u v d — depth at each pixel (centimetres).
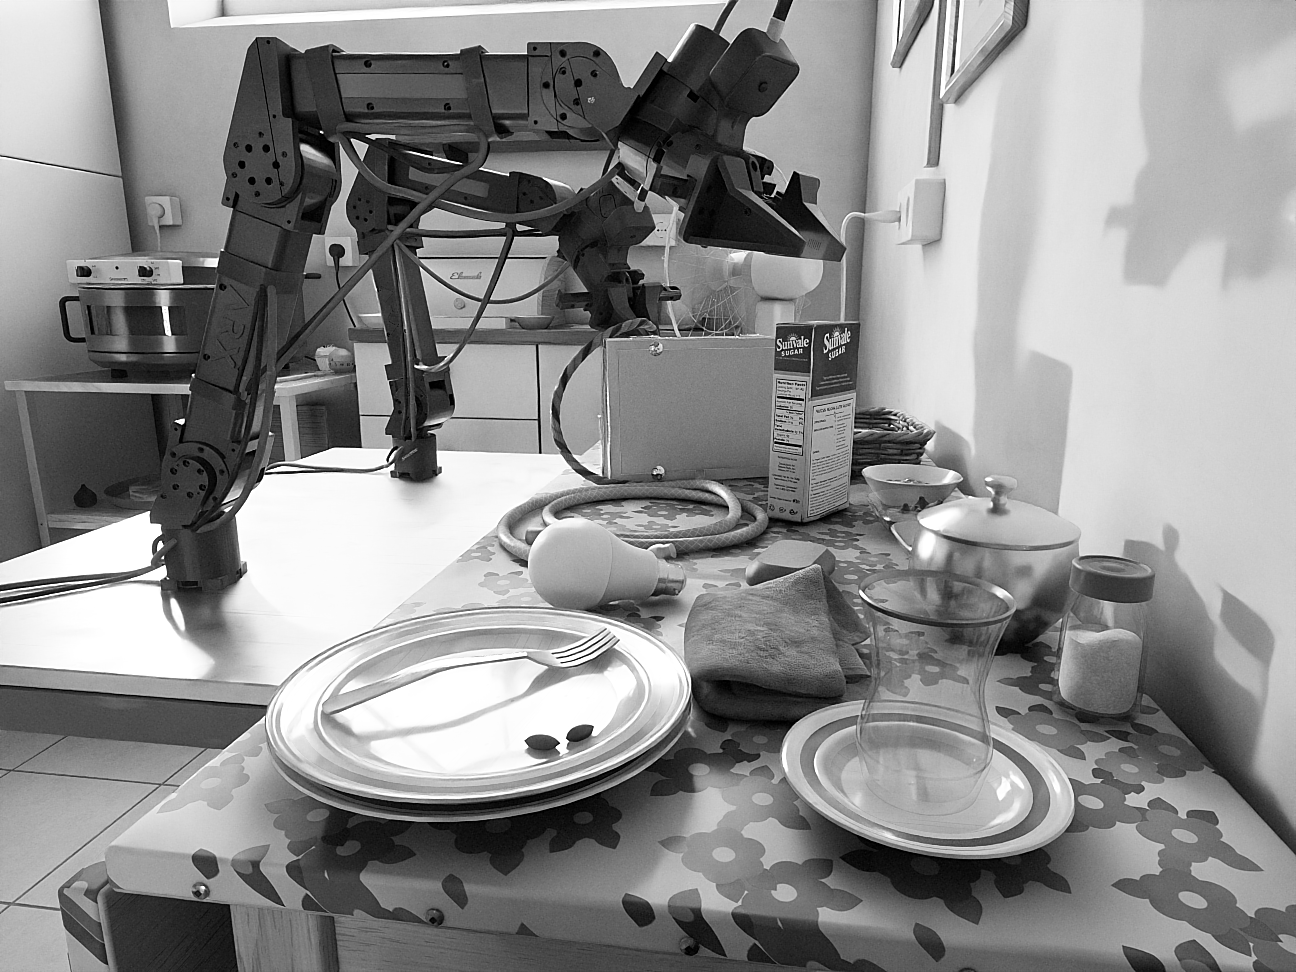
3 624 66.2
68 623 66.4
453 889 29.1
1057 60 65.0
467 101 63.4
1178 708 42.3
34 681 58.9
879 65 189.3
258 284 66.4
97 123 222.6
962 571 46.7
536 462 130.3
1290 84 34.9
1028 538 45.7
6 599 70.4
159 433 252.7
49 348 210.4
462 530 92.8
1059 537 46.1
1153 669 45.2
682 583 55.9
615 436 87.6
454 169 64.5
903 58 149.6
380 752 34.8
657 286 98.3
